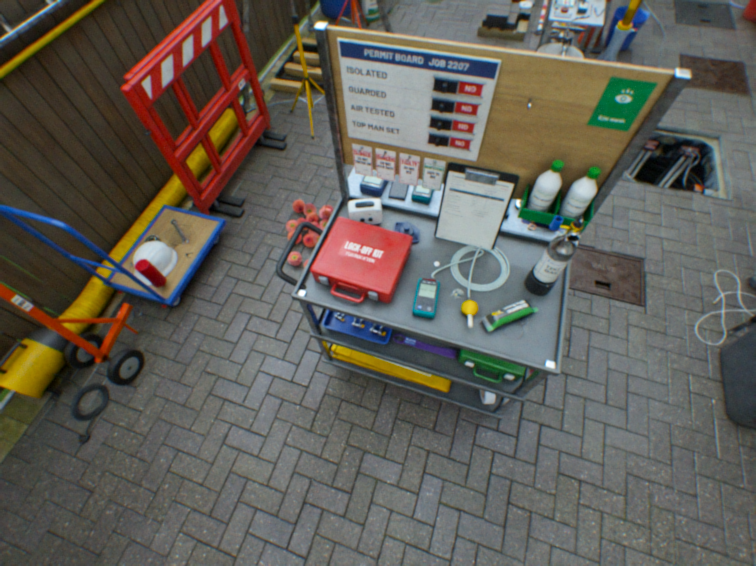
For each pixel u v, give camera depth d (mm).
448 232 1430
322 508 1780
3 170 1819
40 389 1989
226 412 2019
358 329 1665
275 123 3209
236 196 2804
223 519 1773
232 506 1798
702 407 1924
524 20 3690
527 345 1234
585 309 2222
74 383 2105
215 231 2432
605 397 1972
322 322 1645
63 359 2070
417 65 996
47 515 1816
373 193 1649
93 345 2149
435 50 956
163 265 2255
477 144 1136
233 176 2912
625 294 2260
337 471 1854
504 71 944
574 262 2389
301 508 1784
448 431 1921
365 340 1642
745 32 3562
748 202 2560
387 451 1887
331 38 1017
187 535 1752
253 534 1738
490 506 1751
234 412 2018
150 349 2222
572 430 1897
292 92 3400
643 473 1789
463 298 1330
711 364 2028
